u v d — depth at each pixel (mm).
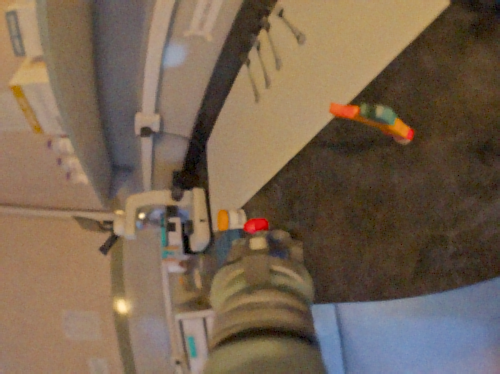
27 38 177
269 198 367
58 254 1033
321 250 247
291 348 66
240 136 497
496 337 325
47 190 897
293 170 307
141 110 615
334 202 233
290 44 313
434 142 129
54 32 176
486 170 90
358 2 175
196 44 451
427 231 133
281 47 339
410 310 751
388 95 166
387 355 786
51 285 917
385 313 875
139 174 974
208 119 705
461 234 106
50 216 1091
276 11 345
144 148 774
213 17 388
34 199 942
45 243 1005
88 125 472
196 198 747
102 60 405
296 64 299
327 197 244
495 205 83
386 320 859
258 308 88
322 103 250
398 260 155
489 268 81
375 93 179
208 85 569
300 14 282
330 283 227
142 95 561
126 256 1278
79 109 385
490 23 58
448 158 118
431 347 587
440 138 124
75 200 1088
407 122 151
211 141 751
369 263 183
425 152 137
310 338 84
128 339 1025
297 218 294
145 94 541
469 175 102
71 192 988
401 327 768
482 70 80
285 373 57
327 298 228
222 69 525
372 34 169
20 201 911
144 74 494
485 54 73
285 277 123
